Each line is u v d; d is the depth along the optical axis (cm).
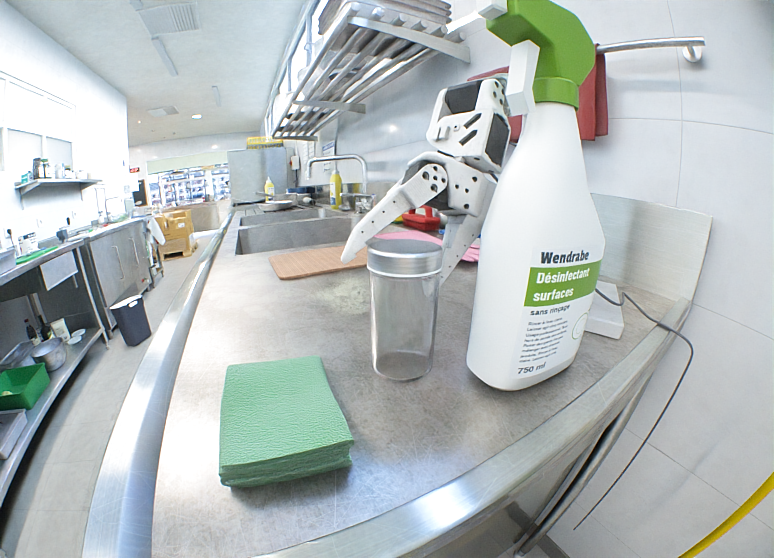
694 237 28.9
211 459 13.7
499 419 17.0
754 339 22.0
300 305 34.6
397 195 18.8
